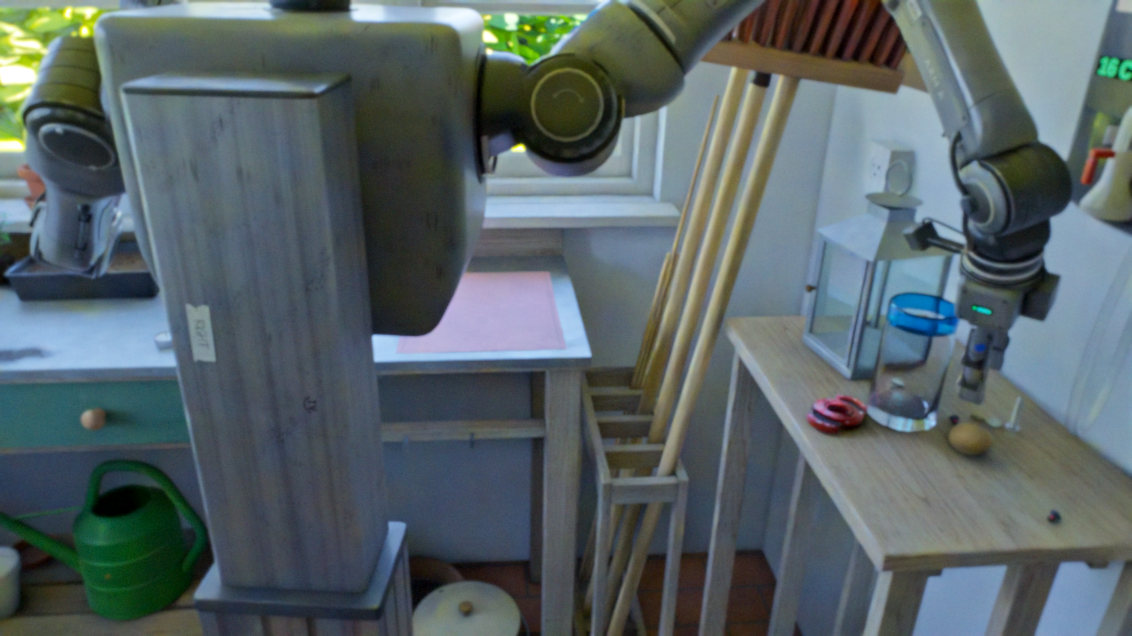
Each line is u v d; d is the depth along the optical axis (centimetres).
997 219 65.9
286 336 59.3
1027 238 68.6
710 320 122.3
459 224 66.4
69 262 97.2
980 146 66.0
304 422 62.3
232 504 66.1
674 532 139.5
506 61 69.9
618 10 69.3
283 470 64.4
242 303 58.3
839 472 86.8
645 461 144.9
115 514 166.0
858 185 153.2
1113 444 91.8
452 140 63.3
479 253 165.9
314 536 67.0
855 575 144.4
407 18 62.2
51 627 154.7
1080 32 95.7
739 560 207.1
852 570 144.3
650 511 141.2
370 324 67.5
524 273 157.7
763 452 198.0
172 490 154.4
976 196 66.7
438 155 63.7
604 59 69.3
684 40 69.6
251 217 55.5
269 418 62.3
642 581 199.5
